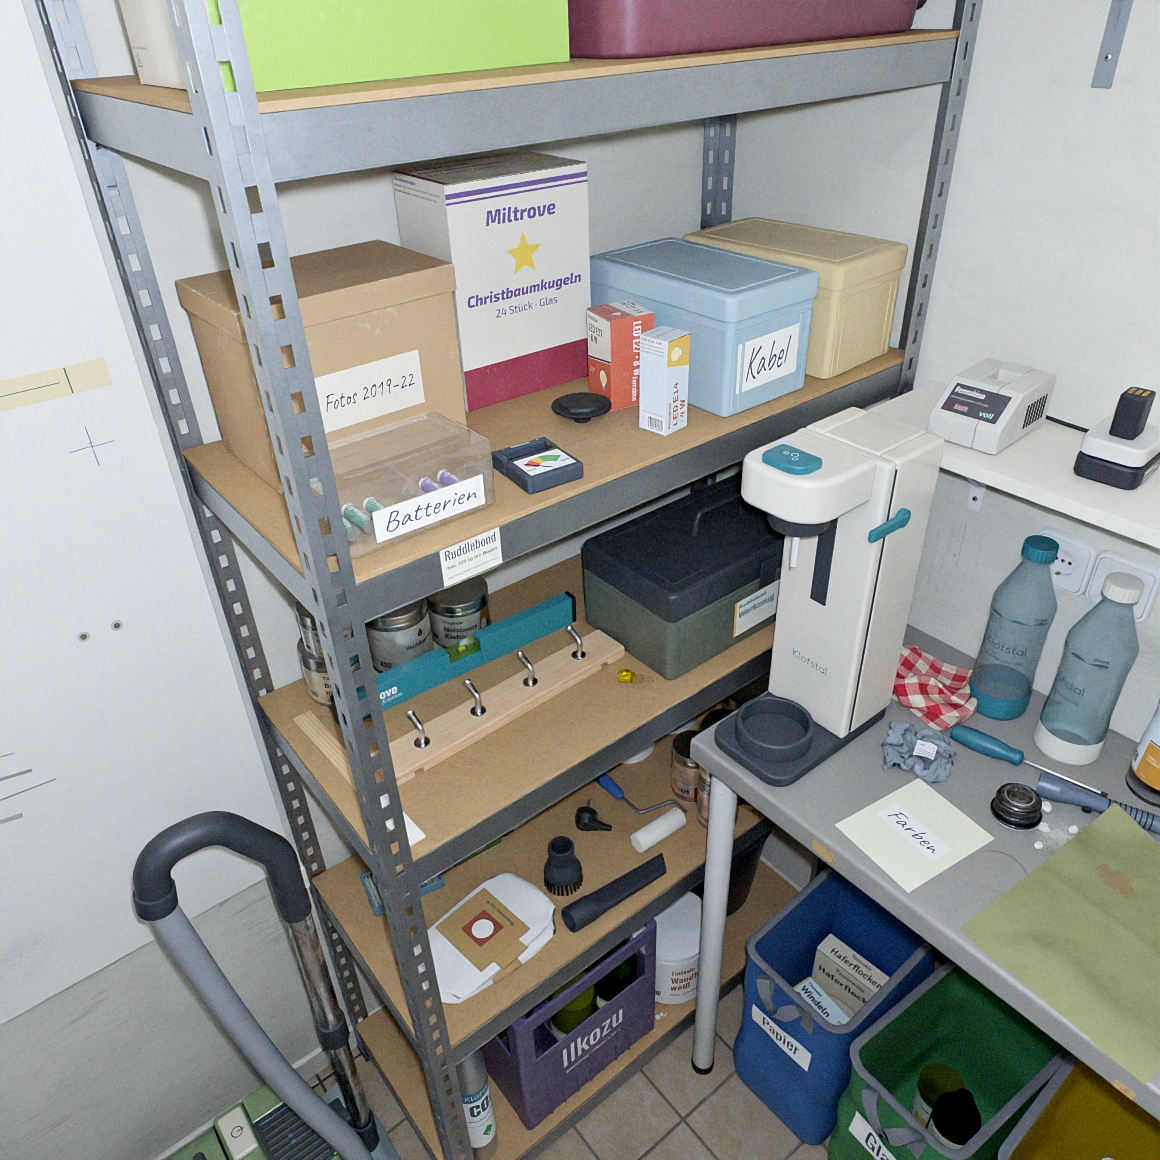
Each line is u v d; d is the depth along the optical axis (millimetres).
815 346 1181
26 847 1124
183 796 1238
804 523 993
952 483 1325
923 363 1290
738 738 1231
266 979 1577
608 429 1087
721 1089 1709
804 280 1078
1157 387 1060
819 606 1171
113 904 1240
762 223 1312
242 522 956
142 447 1009
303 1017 1681
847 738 1243
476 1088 1413
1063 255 1088
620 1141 1639
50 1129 1414
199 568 1113
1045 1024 941
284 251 662
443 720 1214
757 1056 1606
